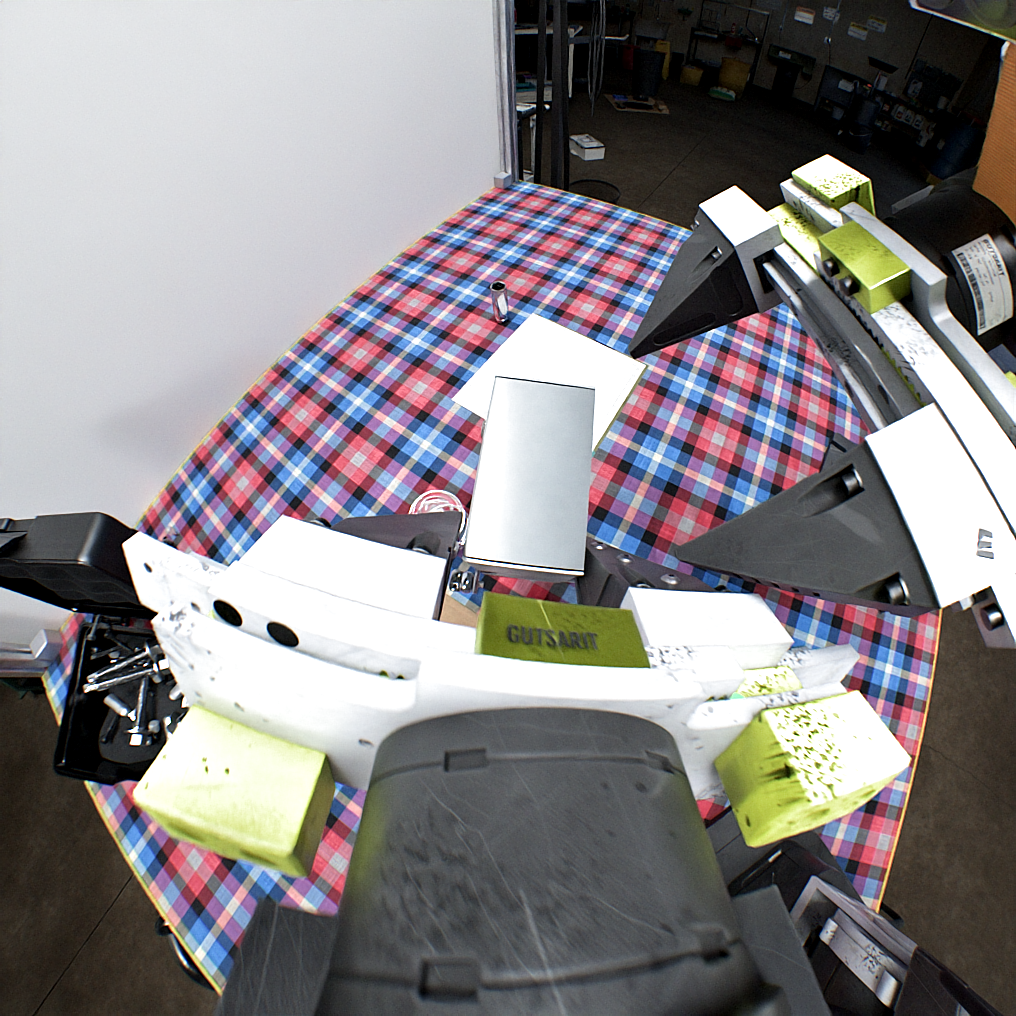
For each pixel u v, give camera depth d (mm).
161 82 204
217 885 145
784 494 92
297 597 58
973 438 58
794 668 81
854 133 3579
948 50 3316
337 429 447
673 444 448
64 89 139
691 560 109
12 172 132
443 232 693
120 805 161
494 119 688
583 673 51
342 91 393
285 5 258
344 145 446
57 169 162
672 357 525
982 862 406
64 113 147
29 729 486
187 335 360
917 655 287
